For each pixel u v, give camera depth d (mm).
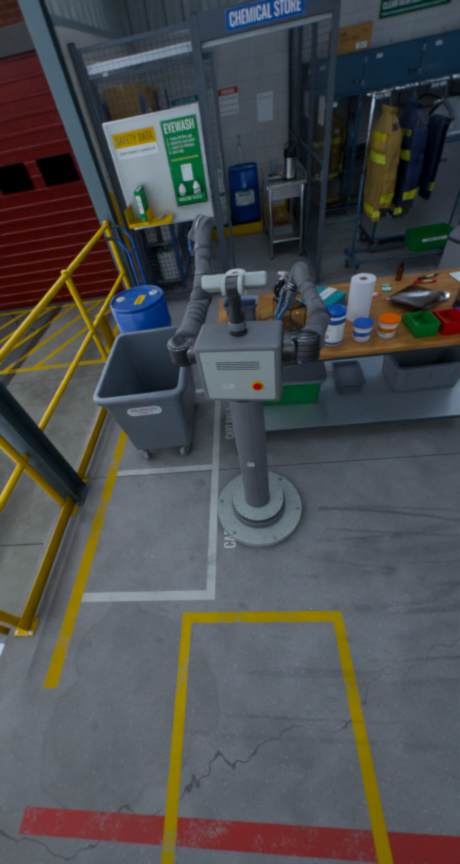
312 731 1415
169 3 4441
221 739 1441
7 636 1909
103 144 3178
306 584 1810
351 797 1274
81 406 5038
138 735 1492
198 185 3344
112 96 3271
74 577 2037
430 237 3732
